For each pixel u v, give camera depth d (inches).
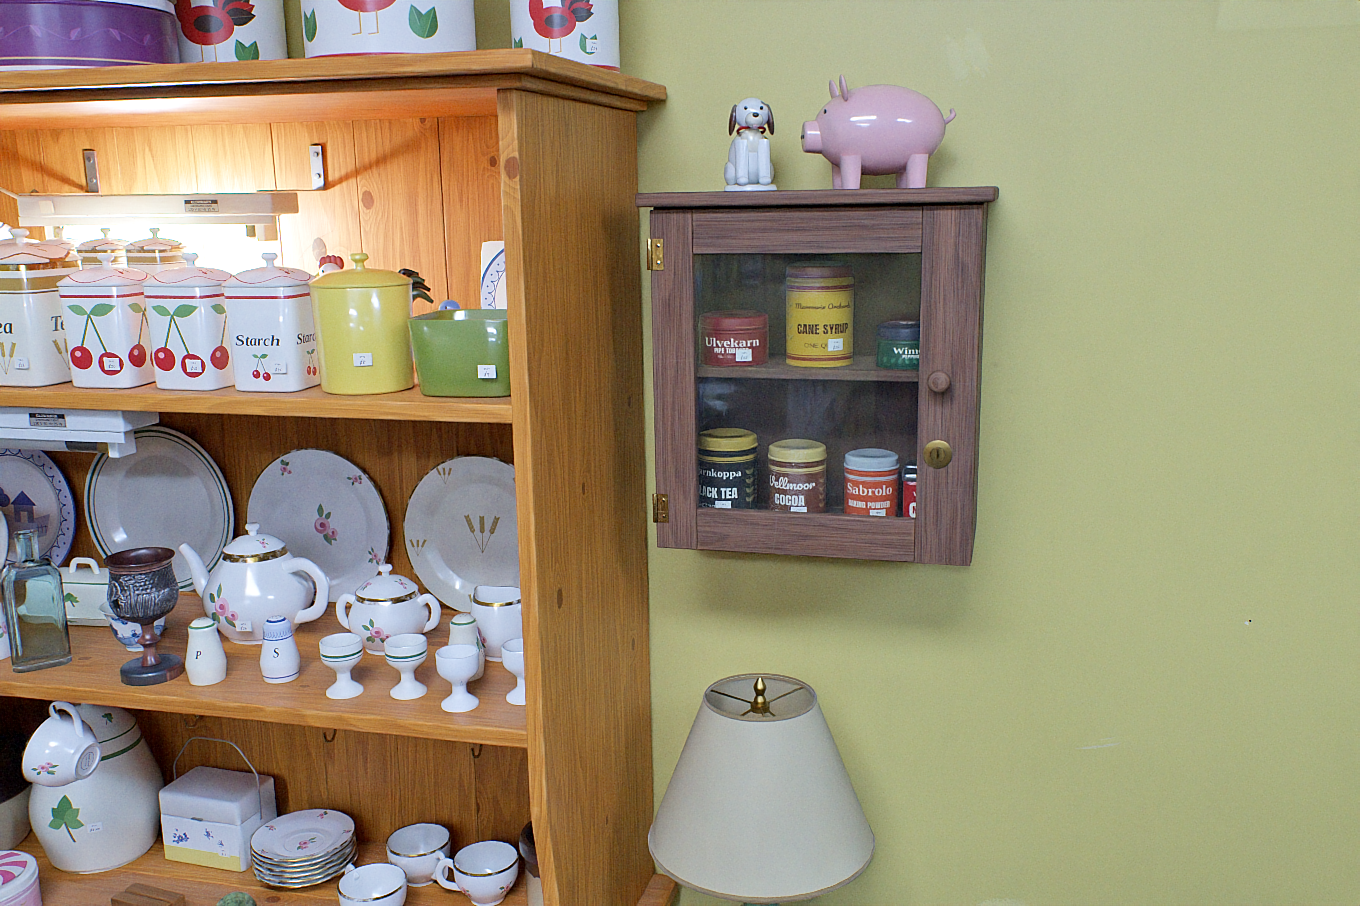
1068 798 63.83
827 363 57.66
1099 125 56.77
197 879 70.90
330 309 52.21
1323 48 53.88
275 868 68.45
